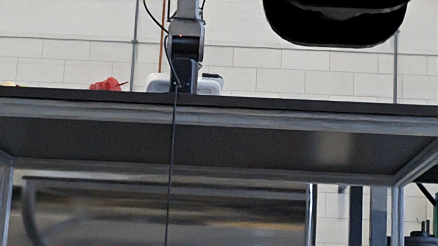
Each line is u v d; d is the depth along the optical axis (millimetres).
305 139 2179
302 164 2567
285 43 7235
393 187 2664
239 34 7275
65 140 2382
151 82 2173
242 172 2695
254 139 2216
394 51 7178
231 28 7288
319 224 6932
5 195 2694
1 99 1886
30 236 2850
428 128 1846
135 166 2701
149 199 2831
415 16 7261
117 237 2836
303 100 1856
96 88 1994
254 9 7316
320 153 2366
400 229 2637
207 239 2822
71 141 2392
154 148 2431
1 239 2667
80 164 2715
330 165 2557
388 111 1845
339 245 6893
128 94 1870
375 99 7127
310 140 2189
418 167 2292
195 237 2823
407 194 6960
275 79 7187
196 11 1937
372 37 743
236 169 2689
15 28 7345
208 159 2570
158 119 1867
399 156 2346
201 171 2699
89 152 2561
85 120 2092
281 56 7225
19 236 2852
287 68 7203
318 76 7181
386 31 743
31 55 7292
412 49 7191
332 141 2186
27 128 2236
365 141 2162
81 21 7341
